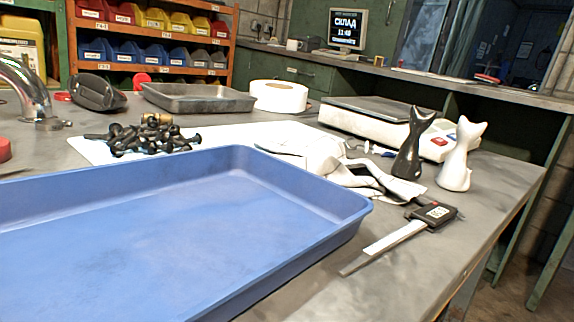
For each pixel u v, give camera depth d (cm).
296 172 40.5
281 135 67.6
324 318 24.4
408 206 45.3
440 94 236.7
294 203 39.8
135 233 29.5
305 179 39.8
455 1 645.5
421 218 39.7
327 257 31.4
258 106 88.4
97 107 61.7
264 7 309.9
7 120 51.5
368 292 27.8
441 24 672.2
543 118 201.3
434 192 51.7
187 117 69.6
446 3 661.9
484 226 43.2
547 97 183.4
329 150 54.9
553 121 198.5
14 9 189.1
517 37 935.4
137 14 211.9
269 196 40.5
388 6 249.5
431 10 692.8
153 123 52.5
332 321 24.2
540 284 162.7
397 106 85.7
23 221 28.3
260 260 28.8
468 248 37.3
